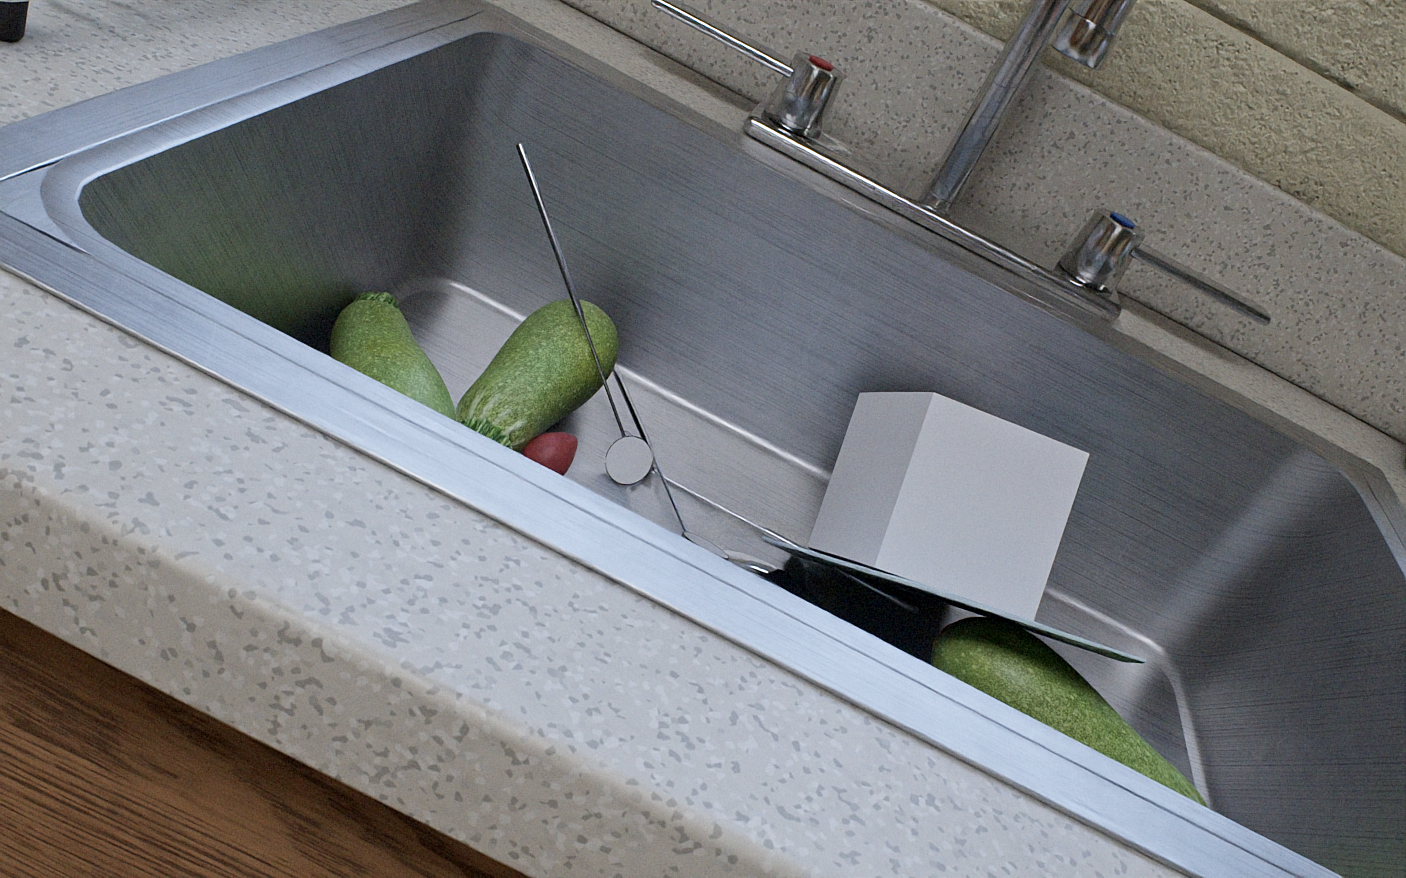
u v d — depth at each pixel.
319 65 0.541
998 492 0.633
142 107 0.438
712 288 0.744
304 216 0.560
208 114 0.456
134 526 0.277
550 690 0.292
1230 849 0.355
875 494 0.642
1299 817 0.589
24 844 0.369
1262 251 0.798
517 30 0.715
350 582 0.292
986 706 0.361
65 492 0.277
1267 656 0.690
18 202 0.357
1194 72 0.780
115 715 0.338
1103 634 0.767
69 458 0.286
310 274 0.595
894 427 0.649
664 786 0.282
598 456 0.682
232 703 0.289
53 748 0.349
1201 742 0.702
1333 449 0.739
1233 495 0.738
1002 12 0.787
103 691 0.335
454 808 0.290
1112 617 0.778
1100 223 0.748
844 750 0.320
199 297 0.357
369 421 0.344
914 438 0.624
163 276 0.358
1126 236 0.744
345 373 0.358
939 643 0.615
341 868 0.346
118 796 0.351
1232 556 0.747
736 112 0.785
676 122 0.712
